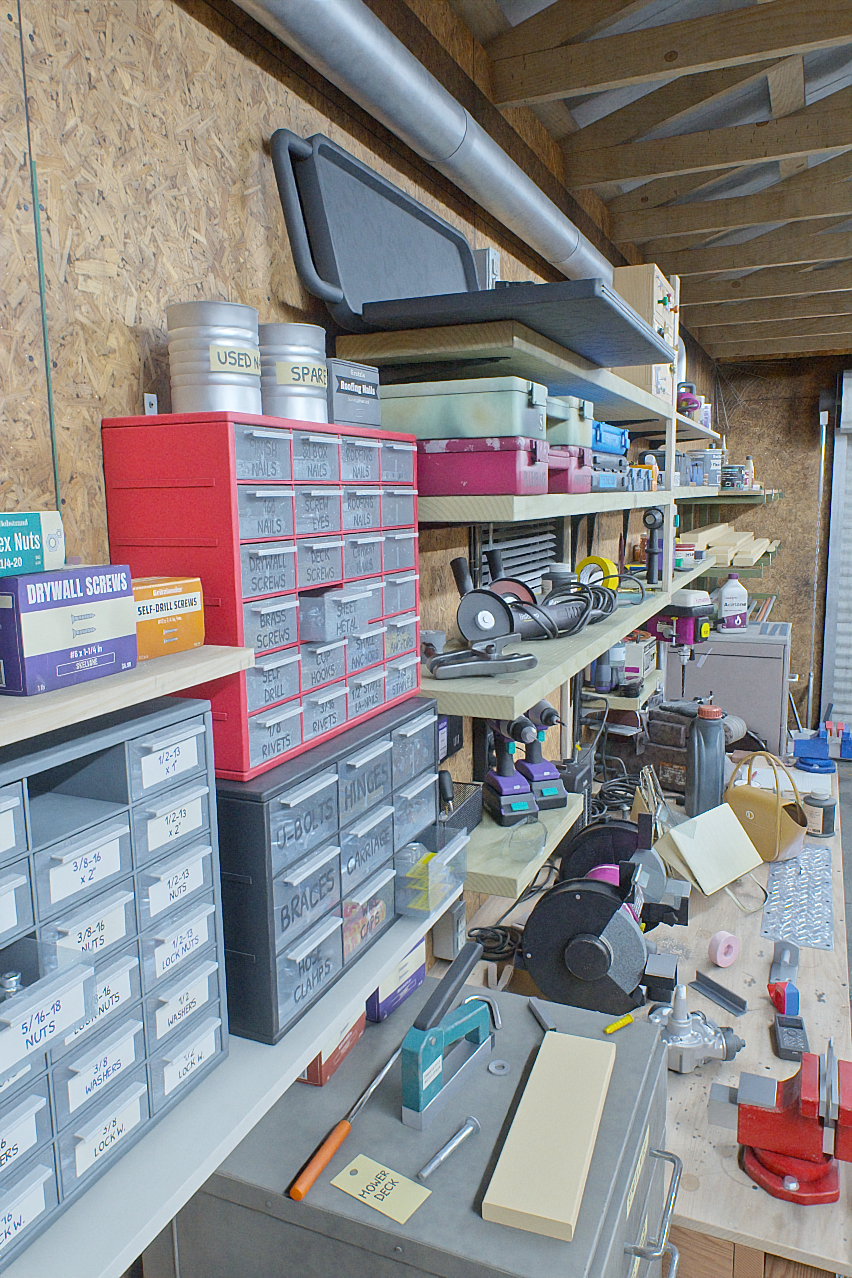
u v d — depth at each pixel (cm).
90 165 93.1
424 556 176.7
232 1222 95.9
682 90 239.4
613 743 308.1
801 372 594.7
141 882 86.0
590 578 250.2
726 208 294.4
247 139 117.6
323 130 134.8
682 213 299.9
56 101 88.7
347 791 116.3
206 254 111.0
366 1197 91.7
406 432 133.9
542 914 167.4
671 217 301.4
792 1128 128.2
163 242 103.8
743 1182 129.7
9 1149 68.8
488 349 127.9
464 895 206.6
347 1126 100.3
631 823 197.8
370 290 139.5
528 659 145.9
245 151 117.3
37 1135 73.2
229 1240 96.5
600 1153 97.4
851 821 503.0
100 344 95.6
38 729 64.9
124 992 79.7
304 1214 91.6
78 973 74.6
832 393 563.0
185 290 107.7
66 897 75.0
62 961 72.9
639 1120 104.3
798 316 454.1
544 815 185.2
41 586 69.1
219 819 94.8
